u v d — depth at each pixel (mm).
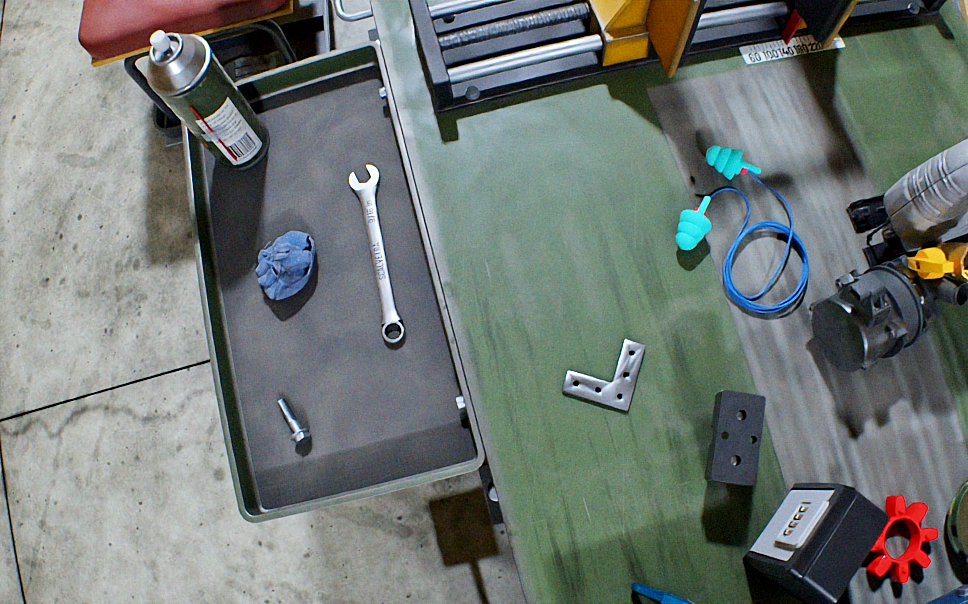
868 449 564
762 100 652
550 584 556
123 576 1102
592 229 629
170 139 1211
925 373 577
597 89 665
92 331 1218
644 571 554
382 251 680
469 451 634
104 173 1300
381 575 1085
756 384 586
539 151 651
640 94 661
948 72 653
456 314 617
